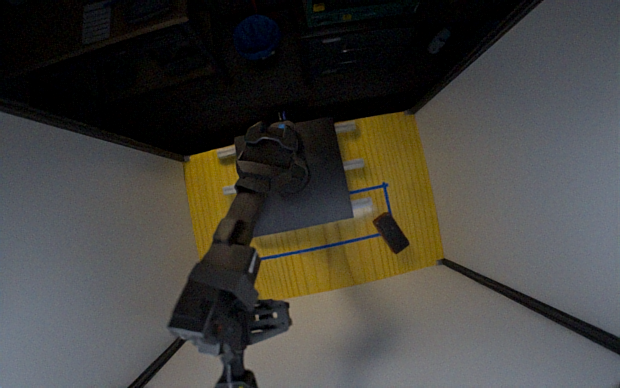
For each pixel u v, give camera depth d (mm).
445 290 682
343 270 912
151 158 732
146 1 931
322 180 892
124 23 931
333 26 1132
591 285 350
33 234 348
